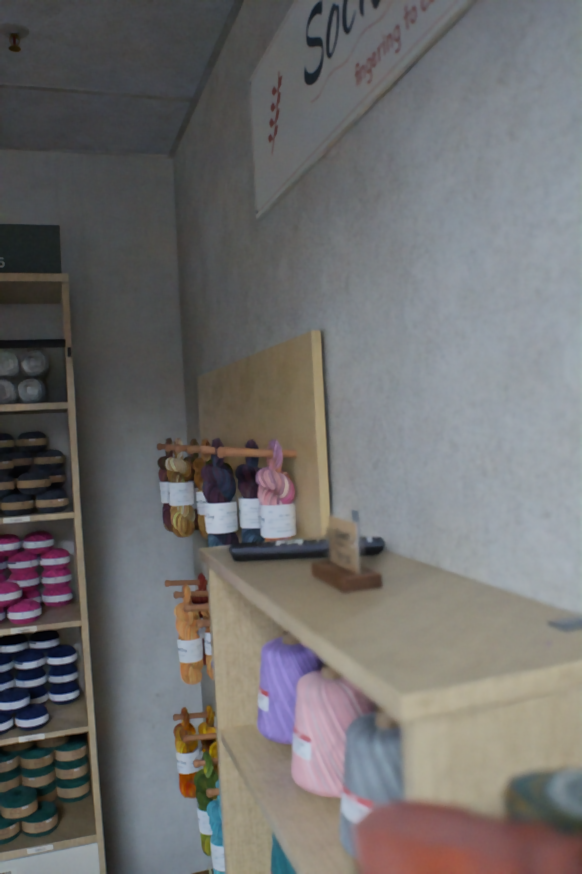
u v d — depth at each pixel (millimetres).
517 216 748
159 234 2611
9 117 2204
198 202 2240
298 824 881
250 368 1655
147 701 2593
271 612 806
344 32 1102
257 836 1200
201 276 2253
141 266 2591
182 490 1918
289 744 1105
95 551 2537
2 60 1860
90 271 2534
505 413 789
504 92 754
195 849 2647
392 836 350
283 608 772
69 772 2380
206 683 2548
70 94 2080
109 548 2553
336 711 920
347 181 1156
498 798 535
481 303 820
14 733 2172
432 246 916
